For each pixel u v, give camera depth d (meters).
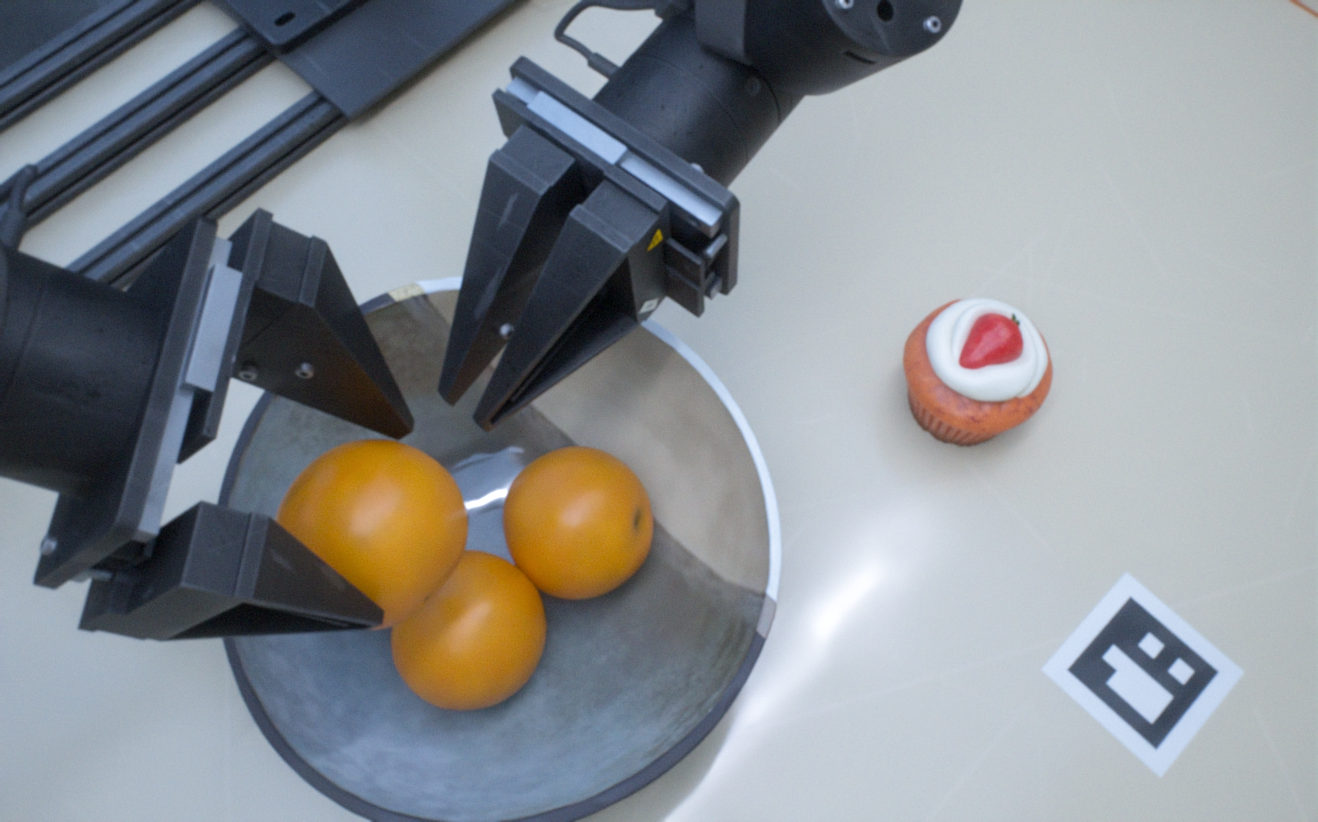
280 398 0.537
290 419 0.545
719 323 0.653
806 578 0.591
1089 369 0.648
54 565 0.340
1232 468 0.624
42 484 0.331
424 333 0.566
